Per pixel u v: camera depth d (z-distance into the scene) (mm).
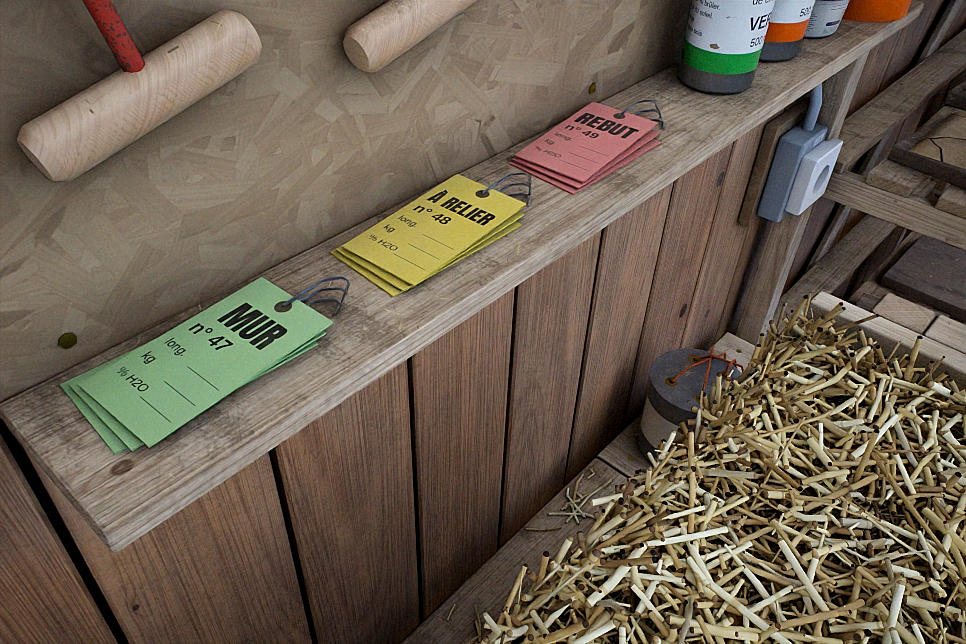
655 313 1055
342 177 474
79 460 347
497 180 548
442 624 879
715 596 406
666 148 592
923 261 1523
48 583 475
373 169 491
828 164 1071
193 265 421
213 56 341
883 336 587
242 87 394
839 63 748
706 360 1024
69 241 363
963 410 515
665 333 1125
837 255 1571
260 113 409
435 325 433
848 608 403
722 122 629
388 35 411
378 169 494
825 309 610
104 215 370
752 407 497
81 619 510
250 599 644
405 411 689
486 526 955
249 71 392
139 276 400
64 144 312
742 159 1031
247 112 402
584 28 591
